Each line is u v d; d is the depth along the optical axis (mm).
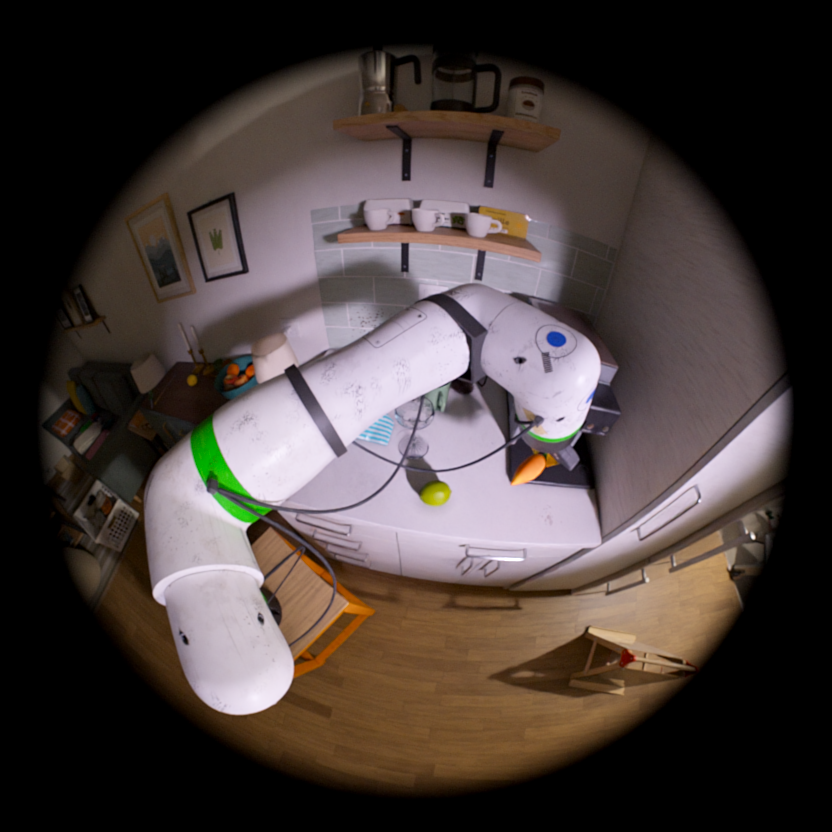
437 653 988
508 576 935
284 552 686
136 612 795
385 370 266
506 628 1062
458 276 734
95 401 1334
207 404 982
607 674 630
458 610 1151
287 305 895
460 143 418
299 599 596
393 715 734
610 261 555
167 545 141
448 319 281
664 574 831
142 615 798
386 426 747
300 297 865
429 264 720
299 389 233
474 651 987
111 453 1029
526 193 492
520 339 255
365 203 552
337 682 842
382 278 778
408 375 277
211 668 94
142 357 1078
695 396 298
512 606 1146
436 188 536
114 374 1093
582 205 464
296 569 656
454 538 574
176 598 122
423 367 280
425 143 431
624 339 560
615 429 593
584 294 666
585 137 314
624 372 564
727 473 256
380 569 1163
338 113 364
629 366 539
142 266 721
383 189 554
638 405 494
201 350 1046
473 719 710
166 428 1018
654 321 418
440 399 775
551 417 274
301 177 520
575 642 939
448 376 308
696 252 245
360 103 288
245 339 1045
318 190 559
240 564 179
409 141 427
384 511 606
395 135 392
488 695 801
